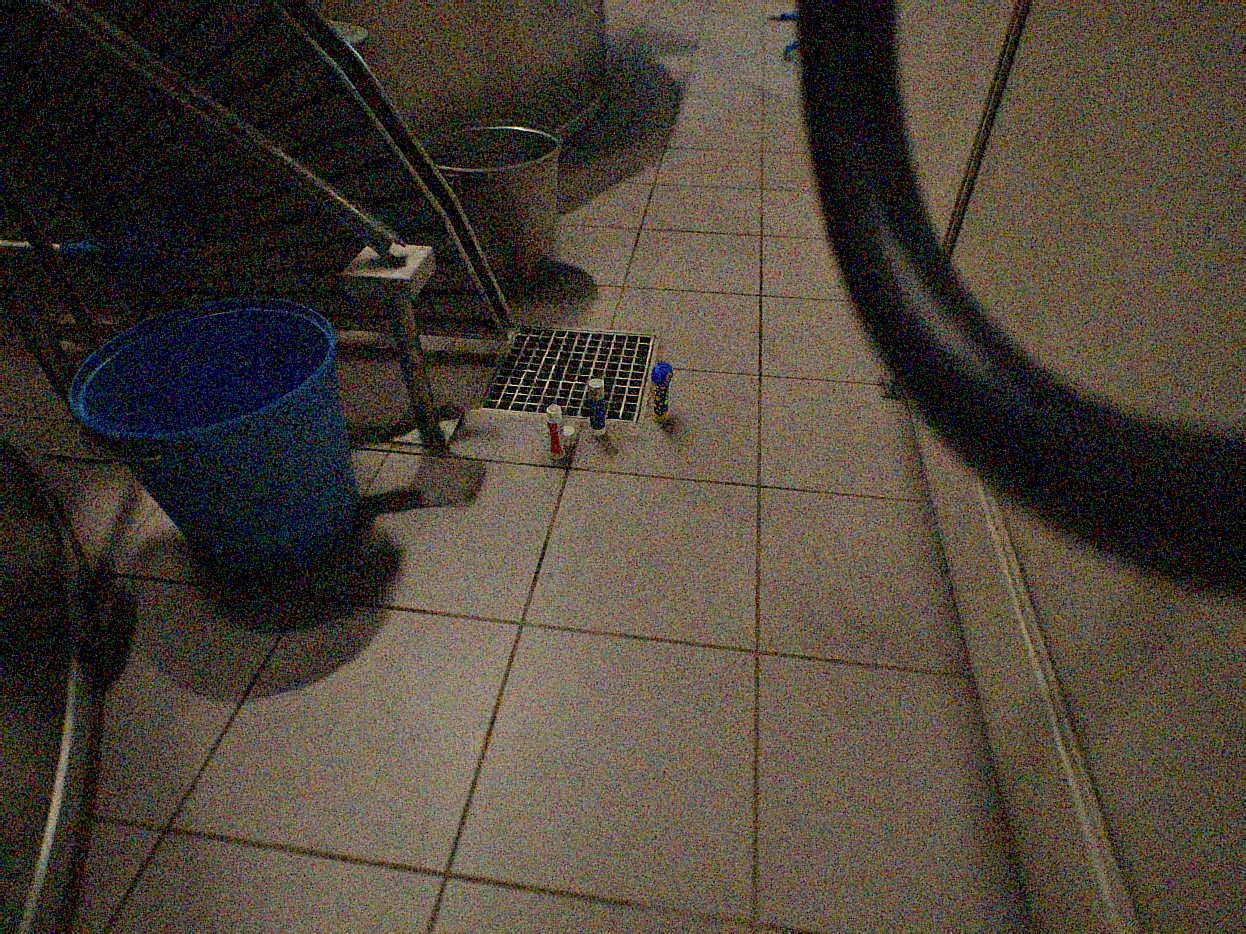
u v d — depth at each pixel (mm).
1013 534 818
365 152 1145
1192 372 538
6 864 630
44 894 662
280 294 1357
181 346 988
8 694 692
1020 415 286
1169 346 568
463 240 1291
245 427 803
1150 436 238
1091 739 625
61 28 1083
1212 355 518
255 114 1129
